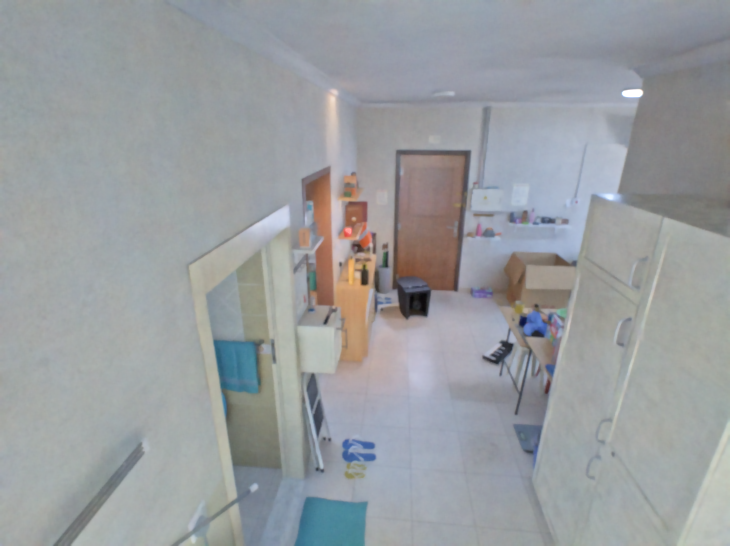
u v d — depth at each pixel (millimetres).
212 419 1286
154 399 969
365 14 1287
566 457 2094
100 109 764
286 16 1311
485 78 2802
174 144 1017
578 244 5412
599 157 4996
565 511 2084
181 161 1052
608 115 4818
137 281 890
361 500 2527
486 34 1545
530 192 5230
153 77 922
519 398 3231
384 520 2397
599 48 1796
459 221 5462
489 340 4476
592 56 1985
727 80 1681
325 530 2329
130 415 882
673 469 1301
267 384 2508
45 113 646
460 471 2745
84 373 746
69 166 697
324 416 2925
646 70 2191
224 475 1381
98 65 755
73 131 703
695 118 1857
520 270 4902
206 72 1170
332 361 2406
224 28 1243
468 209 5389
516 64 2223
